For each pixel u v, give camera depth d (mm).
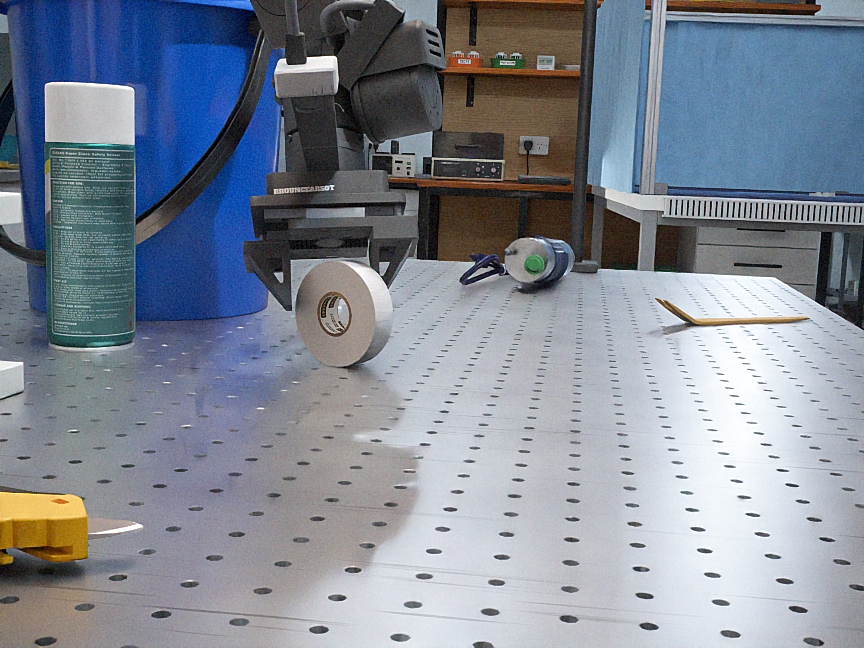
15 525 365
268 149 975
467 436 580
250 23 915
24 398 627
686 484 507
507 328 961
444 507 460
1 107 1040
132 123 778
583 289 1286
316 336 763
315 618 345
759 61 3654
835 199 2697
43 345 794
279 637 330
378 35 747
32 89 910
